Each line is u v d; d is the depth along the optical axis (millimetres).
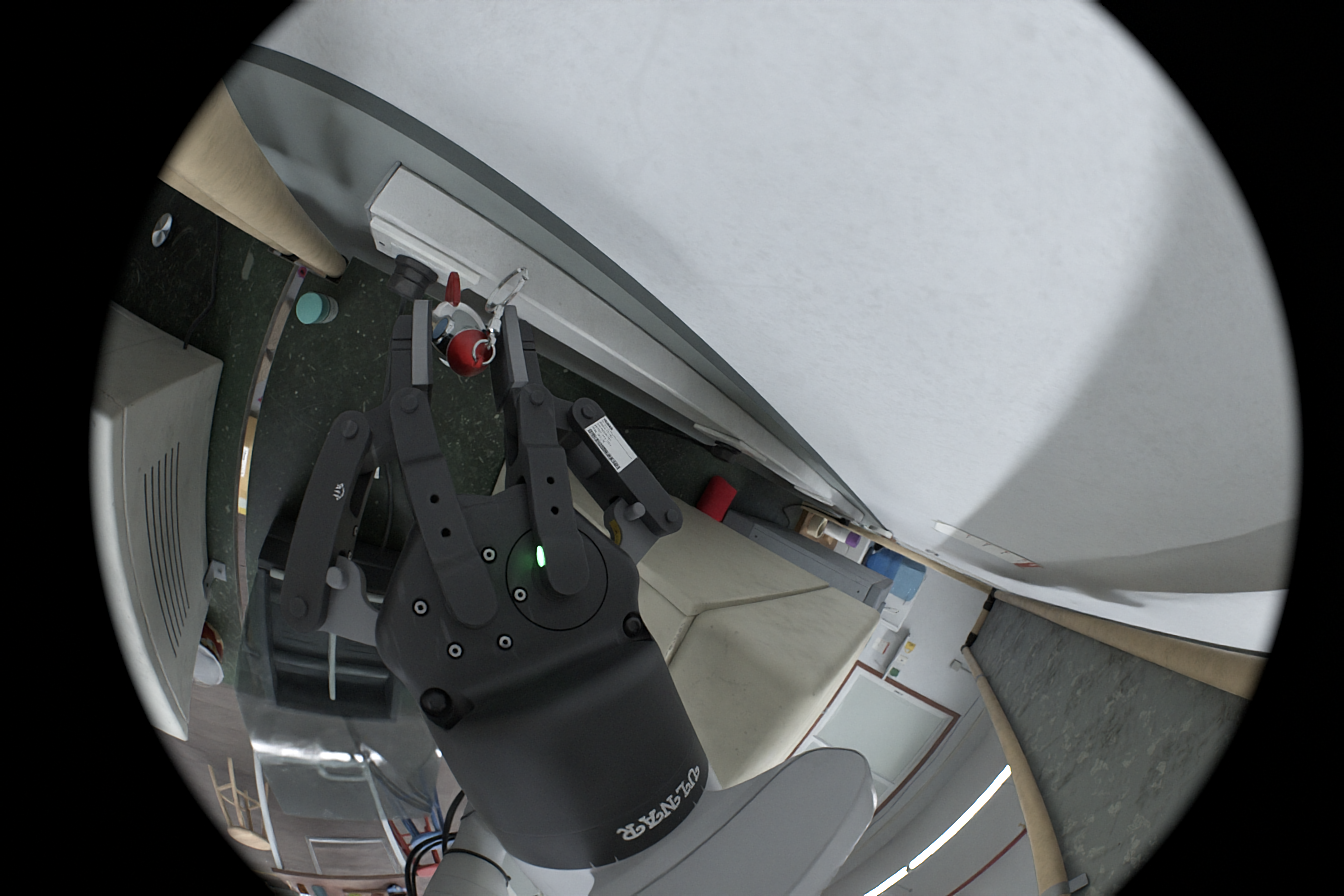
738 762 180
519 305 237
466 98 68
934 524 581
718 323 214
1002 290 73
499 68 55
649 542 127
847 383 207
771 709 183
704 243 133
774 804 57
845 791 53
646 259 168
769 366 248
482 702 62
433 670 61
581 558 92
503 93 67
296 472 260
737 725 191
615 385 865
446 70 52
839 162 66
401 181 121
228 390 161
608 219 140
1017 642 535
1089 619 263
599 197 124
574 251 188
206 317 107
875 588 691
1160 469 65
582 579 90
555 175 114
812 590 473
